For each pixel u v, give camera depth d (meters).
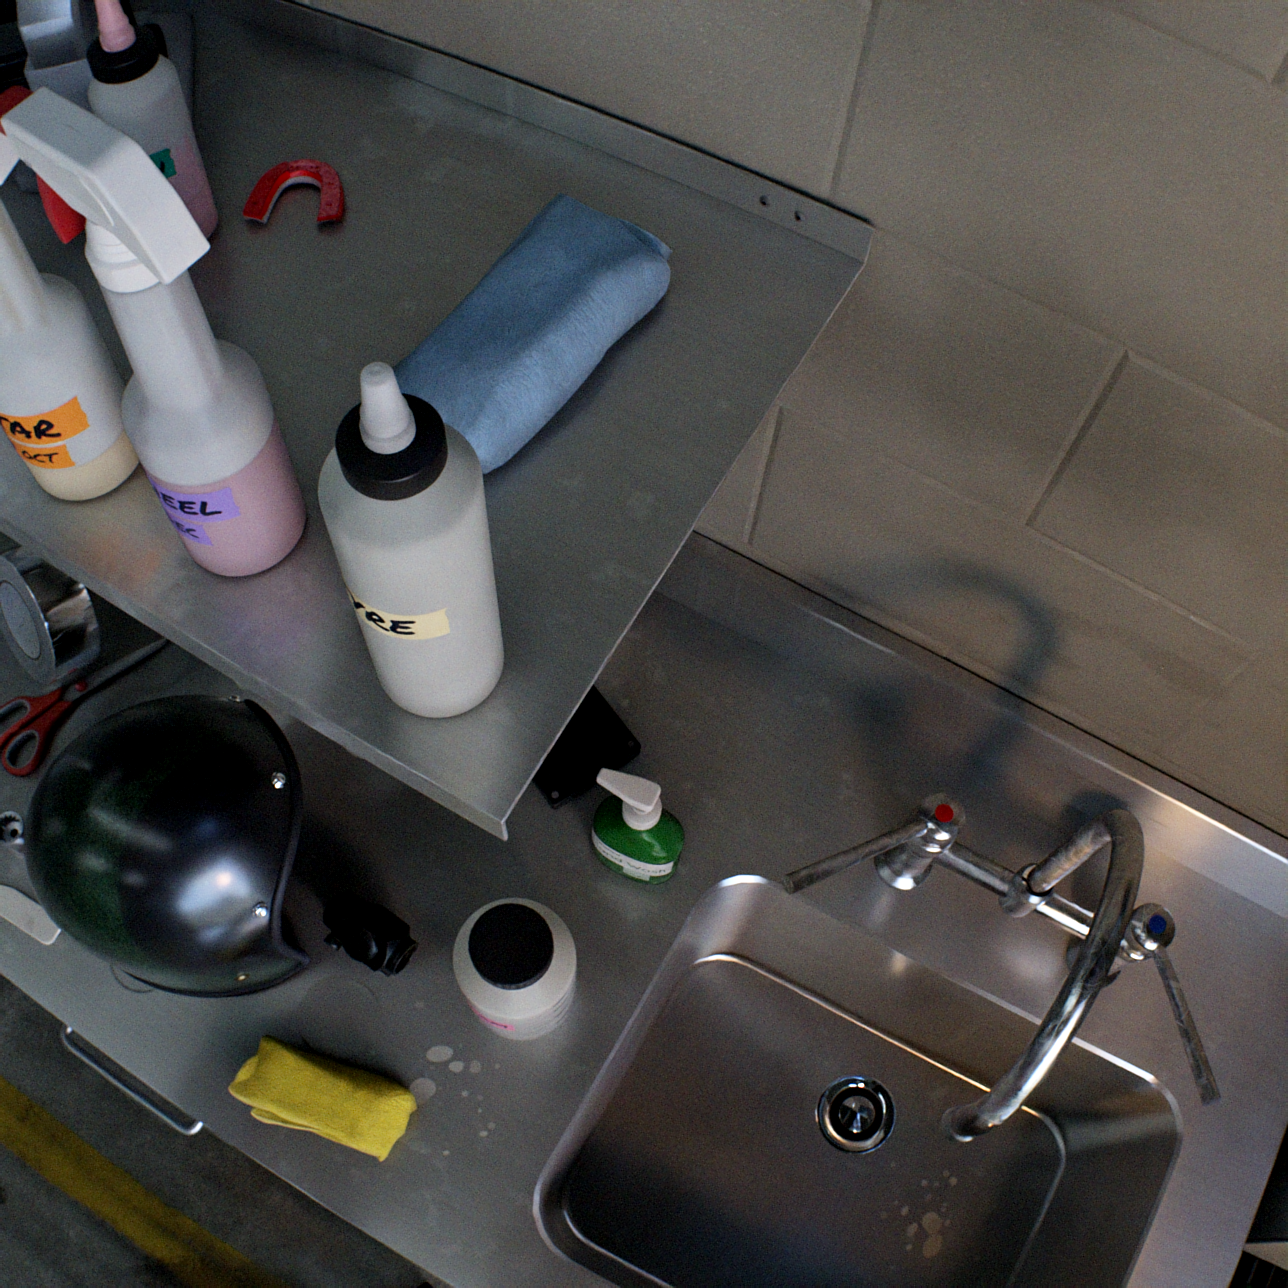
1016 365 0.744
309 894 1.024
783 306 0.708
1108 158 0.588
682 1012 1.245
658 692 1.137
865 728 1.135
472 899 1.034
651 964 1.020
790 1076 1.221
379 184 0.734
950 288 0.721
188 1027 0.961
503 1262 0.898
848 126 0.659
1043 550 0.876
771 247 0.730
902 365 0.798
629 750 1.091
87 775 0.834
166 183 0.395
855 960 1.115
